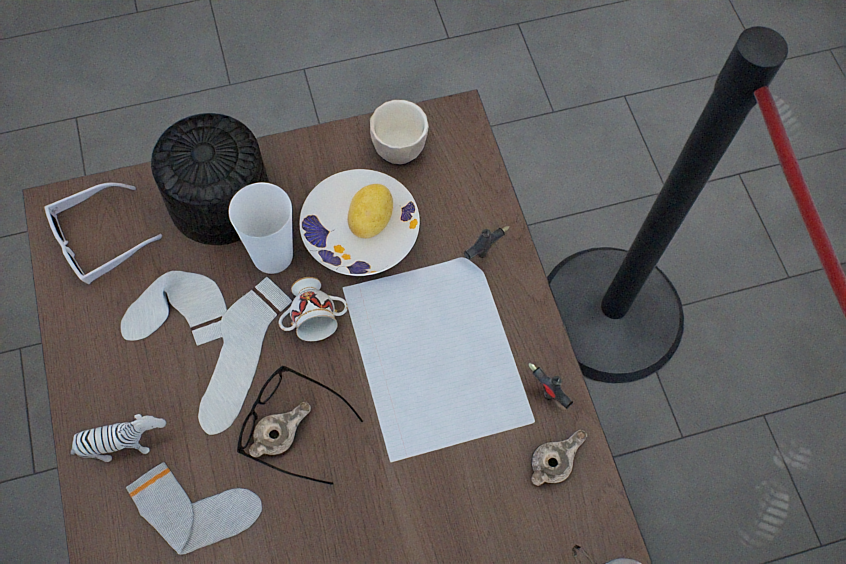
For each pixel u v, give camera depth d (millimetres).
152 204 1465
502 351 1375
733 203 2360
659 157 2411
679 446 2100
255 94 2465
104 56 2505
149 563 1243
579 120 2453
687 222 2335
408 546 1259
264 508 1276
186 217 1369
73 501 1274
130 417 1324
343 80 2489
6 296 2215
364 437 1319
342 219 1449
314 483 1291
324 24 2565
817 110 2482
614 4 2614
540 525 1274
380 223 1388
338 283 1416
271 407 1334
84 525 1261
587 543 1265
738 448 2101
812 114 2476
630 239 2312
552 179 2378
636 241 1868
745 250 2306
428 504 1282
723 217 2343
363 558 1251
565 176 2382
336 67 2506
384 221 1394
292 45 2533
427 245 1445
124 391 1339
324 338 1365
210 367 1357
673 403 2141
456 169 1502
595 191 2366
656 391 2152
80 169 2361
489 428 1328
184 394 1339
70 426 1317
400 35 2555
